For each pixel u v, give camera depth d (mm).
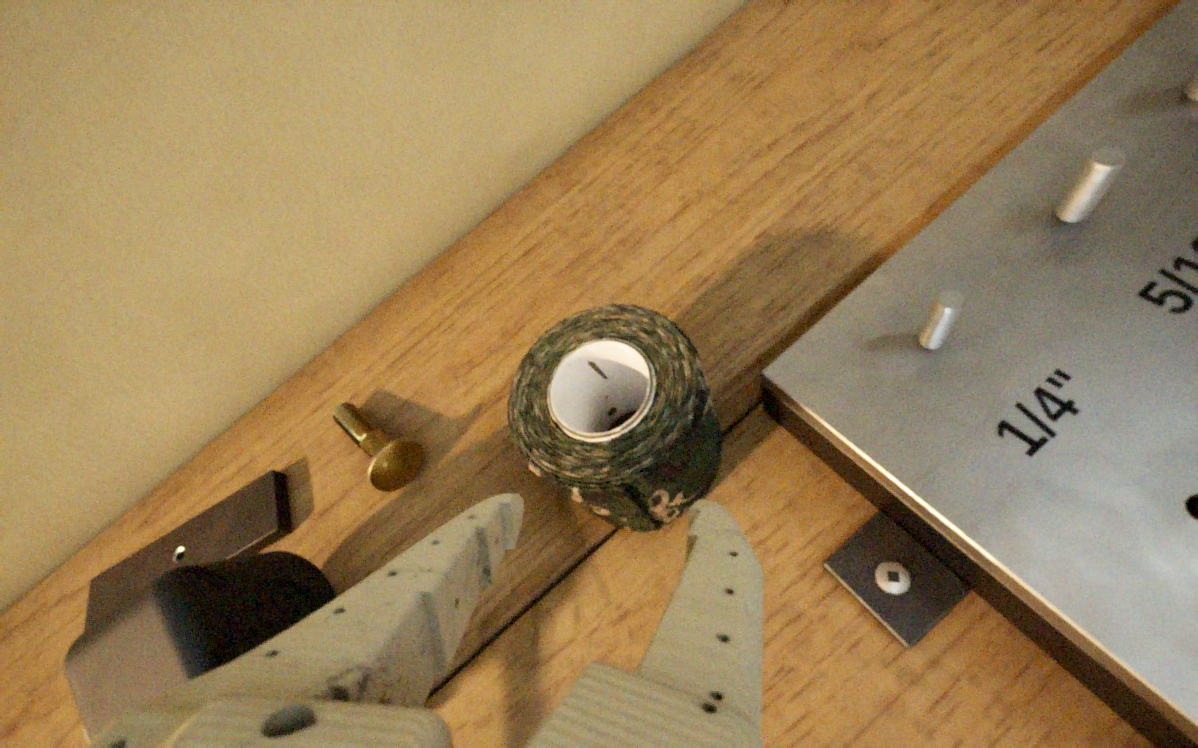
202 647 133
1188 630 101
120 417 232
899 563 143
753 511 165
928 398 136
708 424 146
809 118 234
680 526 170
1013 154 160
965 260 150
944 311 126
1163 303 128
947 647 135
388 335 257
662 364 143
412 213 253
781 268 203
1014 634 132
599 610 166
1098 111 158
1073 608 108
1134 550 109
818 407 144
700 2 273
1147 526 110
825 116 232
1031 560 114
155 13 162
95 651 134
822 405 144
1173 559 107
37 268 183
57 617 241
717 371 192
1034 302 139
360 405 241
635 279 224
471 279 256
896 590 139
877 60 237
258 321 242
